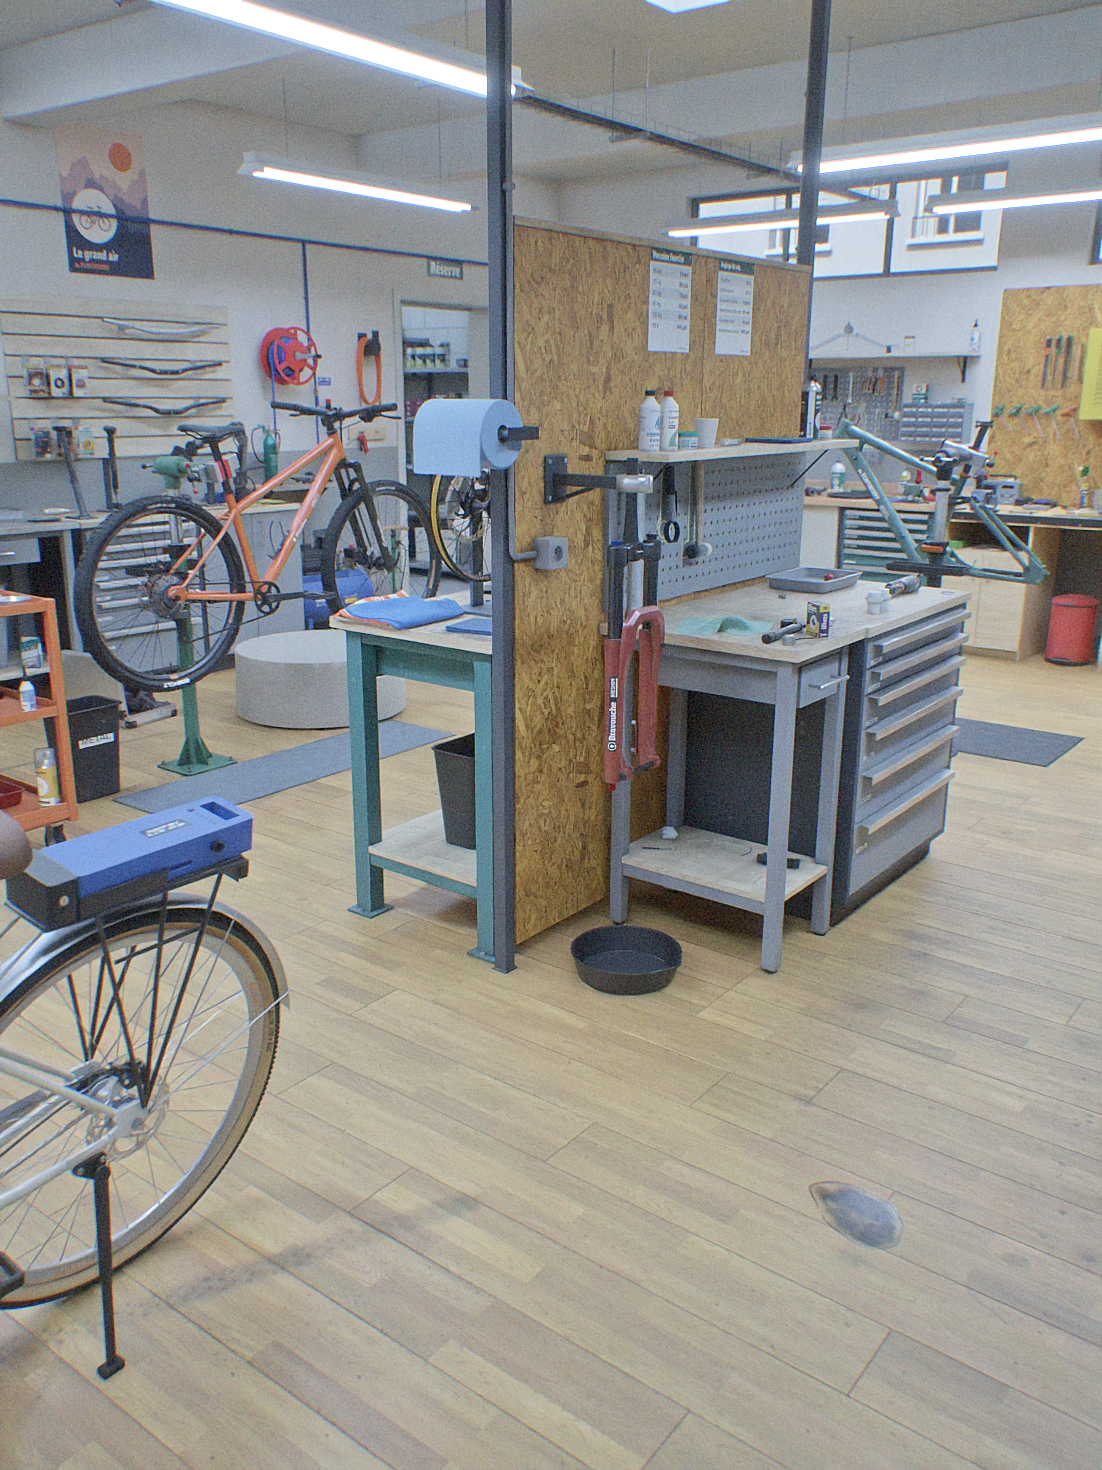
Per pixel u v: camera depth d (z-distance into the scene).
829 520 7.772
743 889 3.293
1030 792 4.797
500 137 2.739
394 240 7.900
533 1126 2.610
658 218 8.659
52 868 1.810
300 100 6.617
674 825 3.752
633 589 3.304
